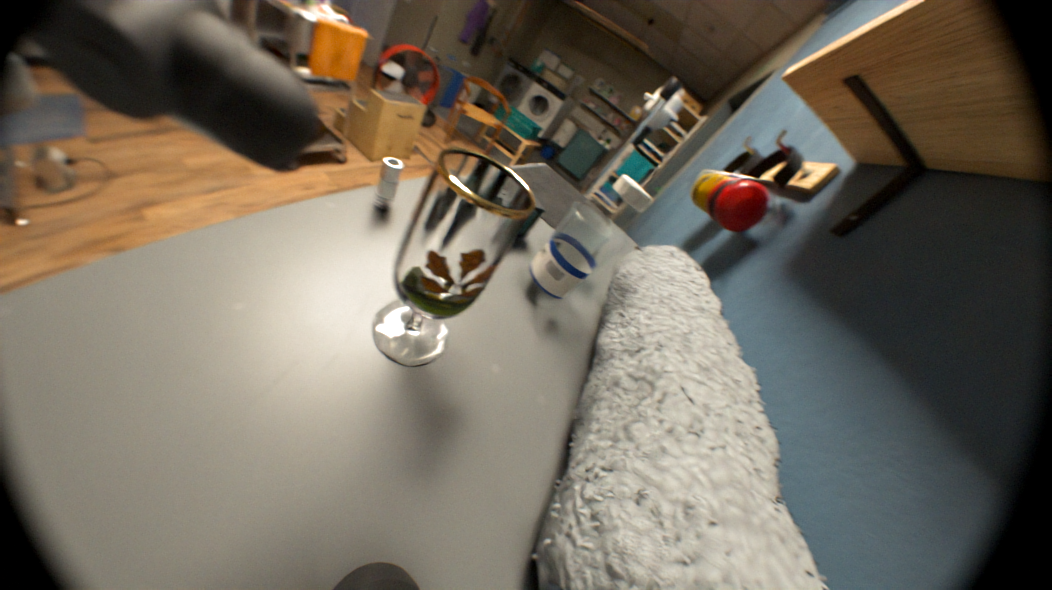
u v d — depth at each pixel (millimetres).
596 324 340
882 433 99
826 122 245
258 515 78
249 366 114
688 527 70
